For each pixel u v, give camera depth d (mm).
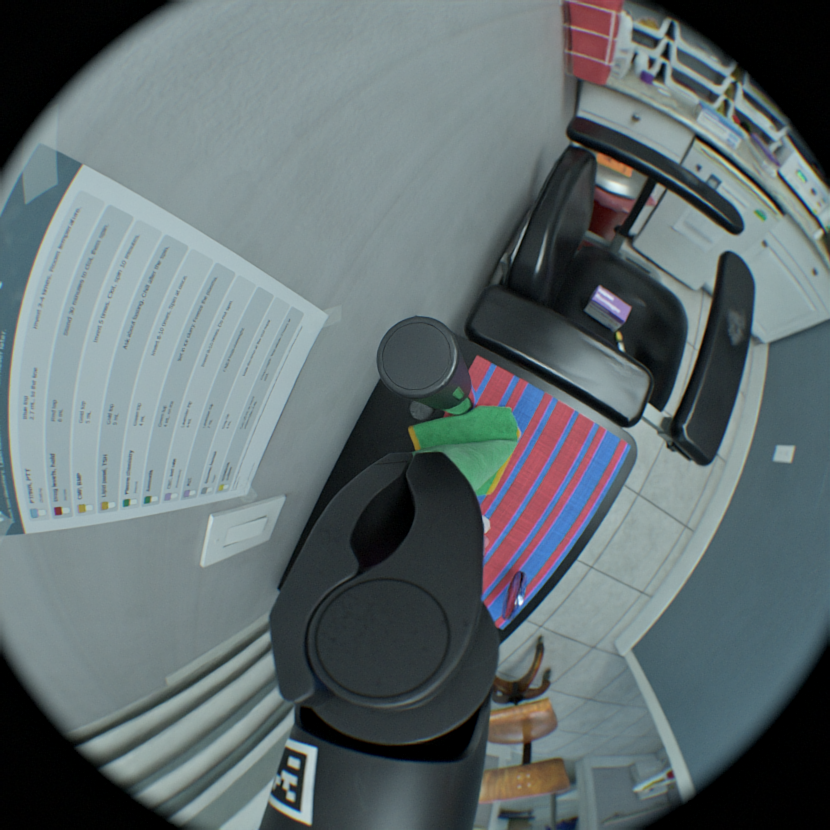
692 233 658
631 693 840
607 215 682
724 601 474
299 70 73
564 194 337
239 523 275
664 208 682
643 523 1025
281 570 464
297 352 248
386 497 120
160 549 175
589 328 614
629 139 283
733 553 575
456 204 342
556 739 921
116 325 90
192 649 258
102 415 99
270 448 282
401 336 170
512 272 392
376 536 115
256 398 227
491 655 58
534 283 379
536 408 373
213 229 117
